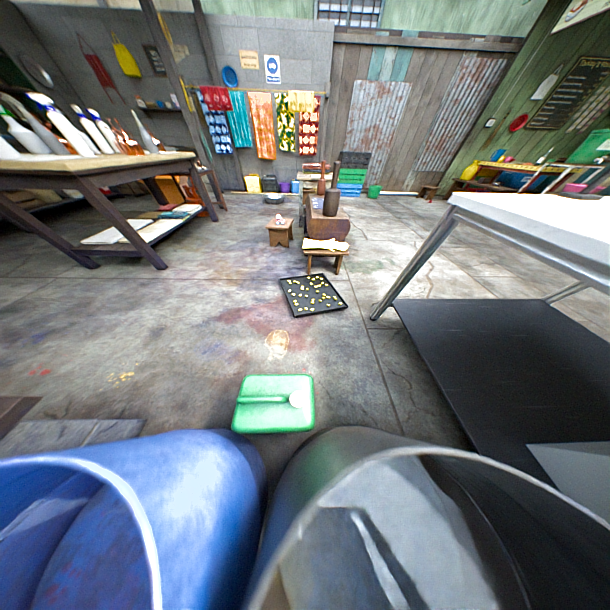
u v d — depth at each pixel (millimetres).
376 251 1779
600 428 509
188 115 1877
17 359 824
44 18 2110
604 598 211
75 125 2601
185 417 671
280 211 2717
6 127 1894
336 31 2256
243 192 3534
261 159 3315
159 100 2674
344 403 723
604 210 375
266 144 2999
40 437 388
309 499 199
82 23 2140
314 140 2958
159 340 923
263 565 176
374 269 1518
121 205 2719
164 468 251
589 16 1798
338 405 717
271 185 3513
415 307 873
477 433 492
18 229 1932
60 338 915
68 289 1207
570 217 326
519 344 723
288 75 2492
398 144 3214
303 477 277
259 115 2700
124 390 736
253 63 2401
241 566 266
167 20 2131
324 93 2377
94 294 1176
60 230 1945
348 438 354
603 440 488
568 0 2062
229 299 1177
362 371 828
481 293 1306
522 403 554
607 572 203
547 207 381
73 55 2329
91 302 1119
